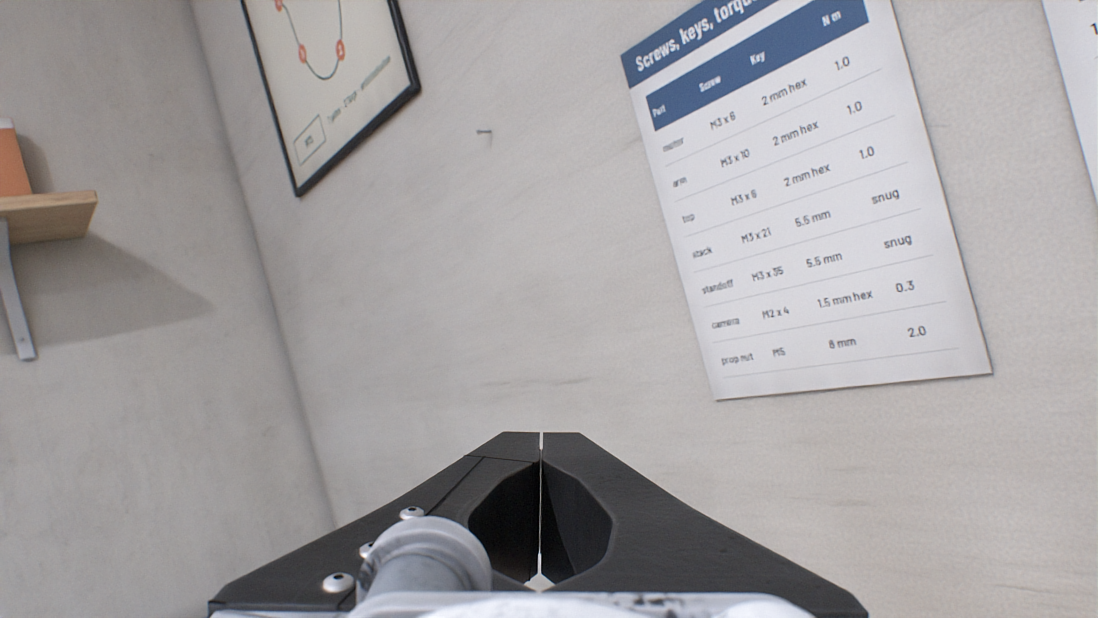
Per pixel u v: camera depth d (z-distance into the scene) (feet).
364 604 0.233
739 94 1.671
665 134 1.858
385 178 3.032
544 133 2.223
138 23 4.202
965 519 1.496
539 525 0.494
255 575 0.317
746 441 1.884
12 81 3.768
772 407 1.800
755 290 1.752
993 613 1.493
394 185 2.987
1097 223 1.221
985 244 1.357
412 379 3.234
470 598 0.231
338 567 0.326
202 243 4.218
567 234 2.241
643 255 2.019
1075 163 1.226
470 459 0.480
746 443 1.886
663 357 2.044
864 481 1.652
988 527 1.464
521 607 0.202
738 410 1.882
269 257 4.289
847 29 1.455
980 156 1.333
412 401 3.280
